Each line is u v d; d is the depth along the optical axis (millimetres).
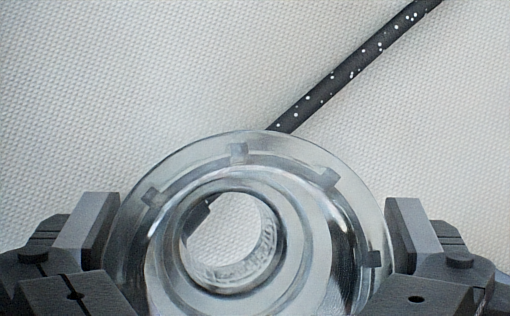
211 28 383
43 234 198
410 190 385
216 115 377
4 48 367
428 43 398
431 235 195
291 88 384
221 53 382
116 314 140
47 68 369
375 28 396
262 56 385
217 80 379
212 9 385
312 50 389
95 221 194
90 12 376
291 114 368
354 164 383
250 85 381
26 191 358
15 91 365
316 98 372
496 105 398
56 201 360
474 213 387
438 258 180
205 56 381
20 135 362
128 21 378
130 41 376
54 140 364
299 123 370
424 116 392
